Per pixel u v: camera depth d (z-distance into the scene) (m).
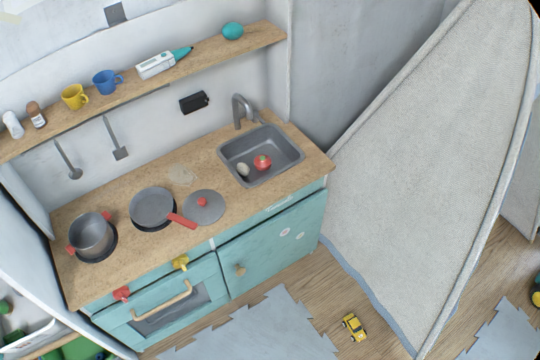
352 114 1.413
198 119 0.961
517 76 0.634
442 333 1.124
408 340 1.073
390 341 1.127
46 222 0.809
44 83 0.645
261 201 0.871
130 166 0.937
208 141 1.001
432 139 0.874
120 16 0.664
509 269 1.243
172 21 0.721
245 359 1.110
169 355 1.121
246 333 1.164
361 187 1.122
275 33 0.800
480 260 1.282
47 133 0.630
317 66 1.105
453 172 0.842
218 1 0.746
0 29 0.520
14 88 0.608
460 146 0.807
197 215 0.839
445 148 0.846
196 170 0.938
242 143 1.016
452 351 1.079
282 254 1.143
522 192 1.166
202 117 0.965
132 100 0.760
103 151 0.852
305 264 1.323
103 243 0.771
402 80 0.882
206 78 0.881
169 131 0.933
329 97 1.252
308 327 1.168
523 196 1.173
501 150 0.714
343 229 1.240
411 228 0.993
